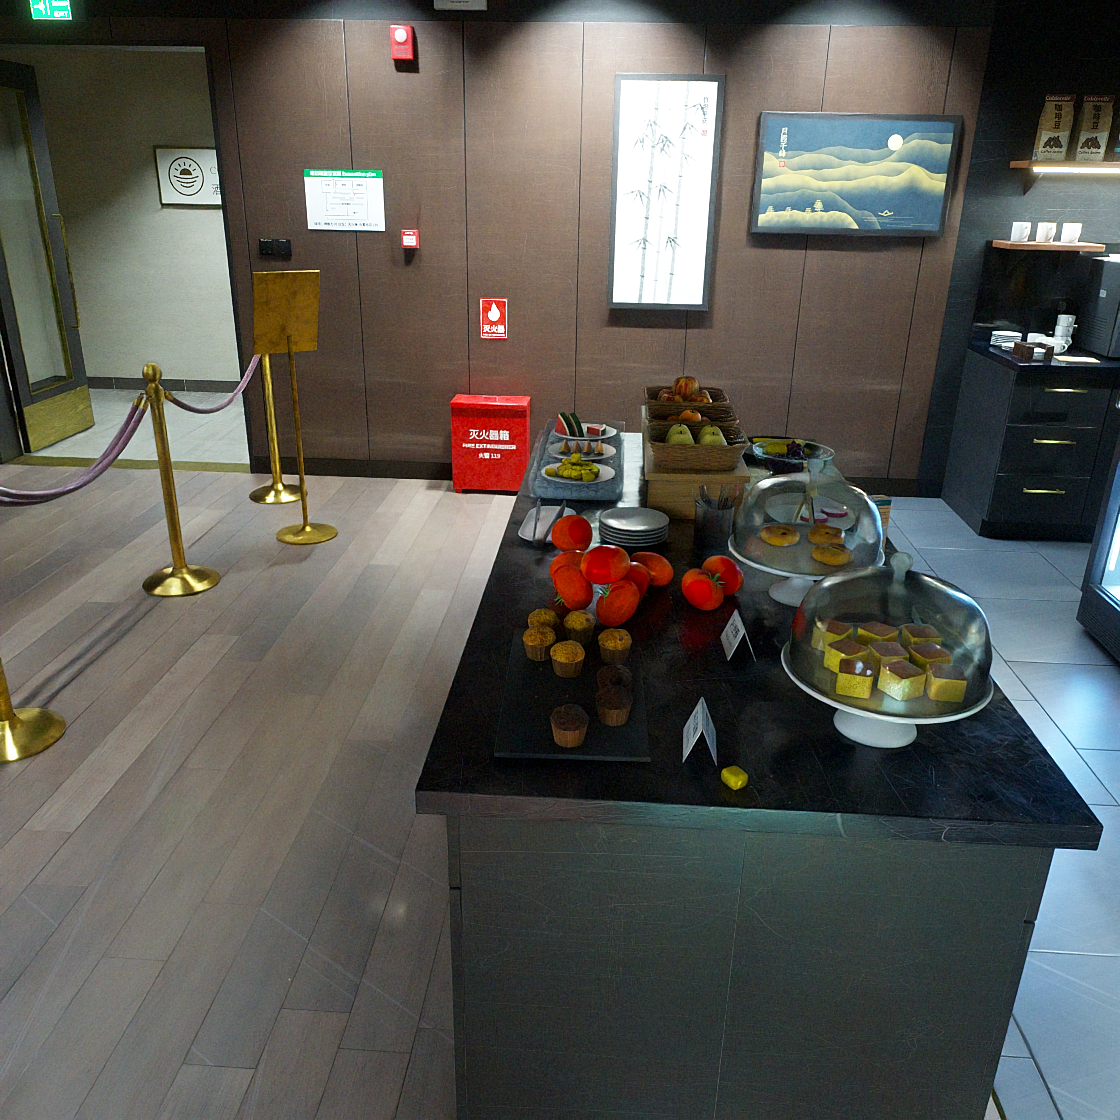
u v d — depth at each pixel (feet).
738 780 4.146
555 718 4.347
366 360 17.652
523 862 4.370
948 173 15.772
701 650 5.428
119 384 25.586
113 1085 6.061
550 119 15.932
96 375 25.532
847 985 4.521
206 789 9.003
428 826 8.549
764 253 16.510
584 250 16.678
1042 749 4.529
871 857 4.238
